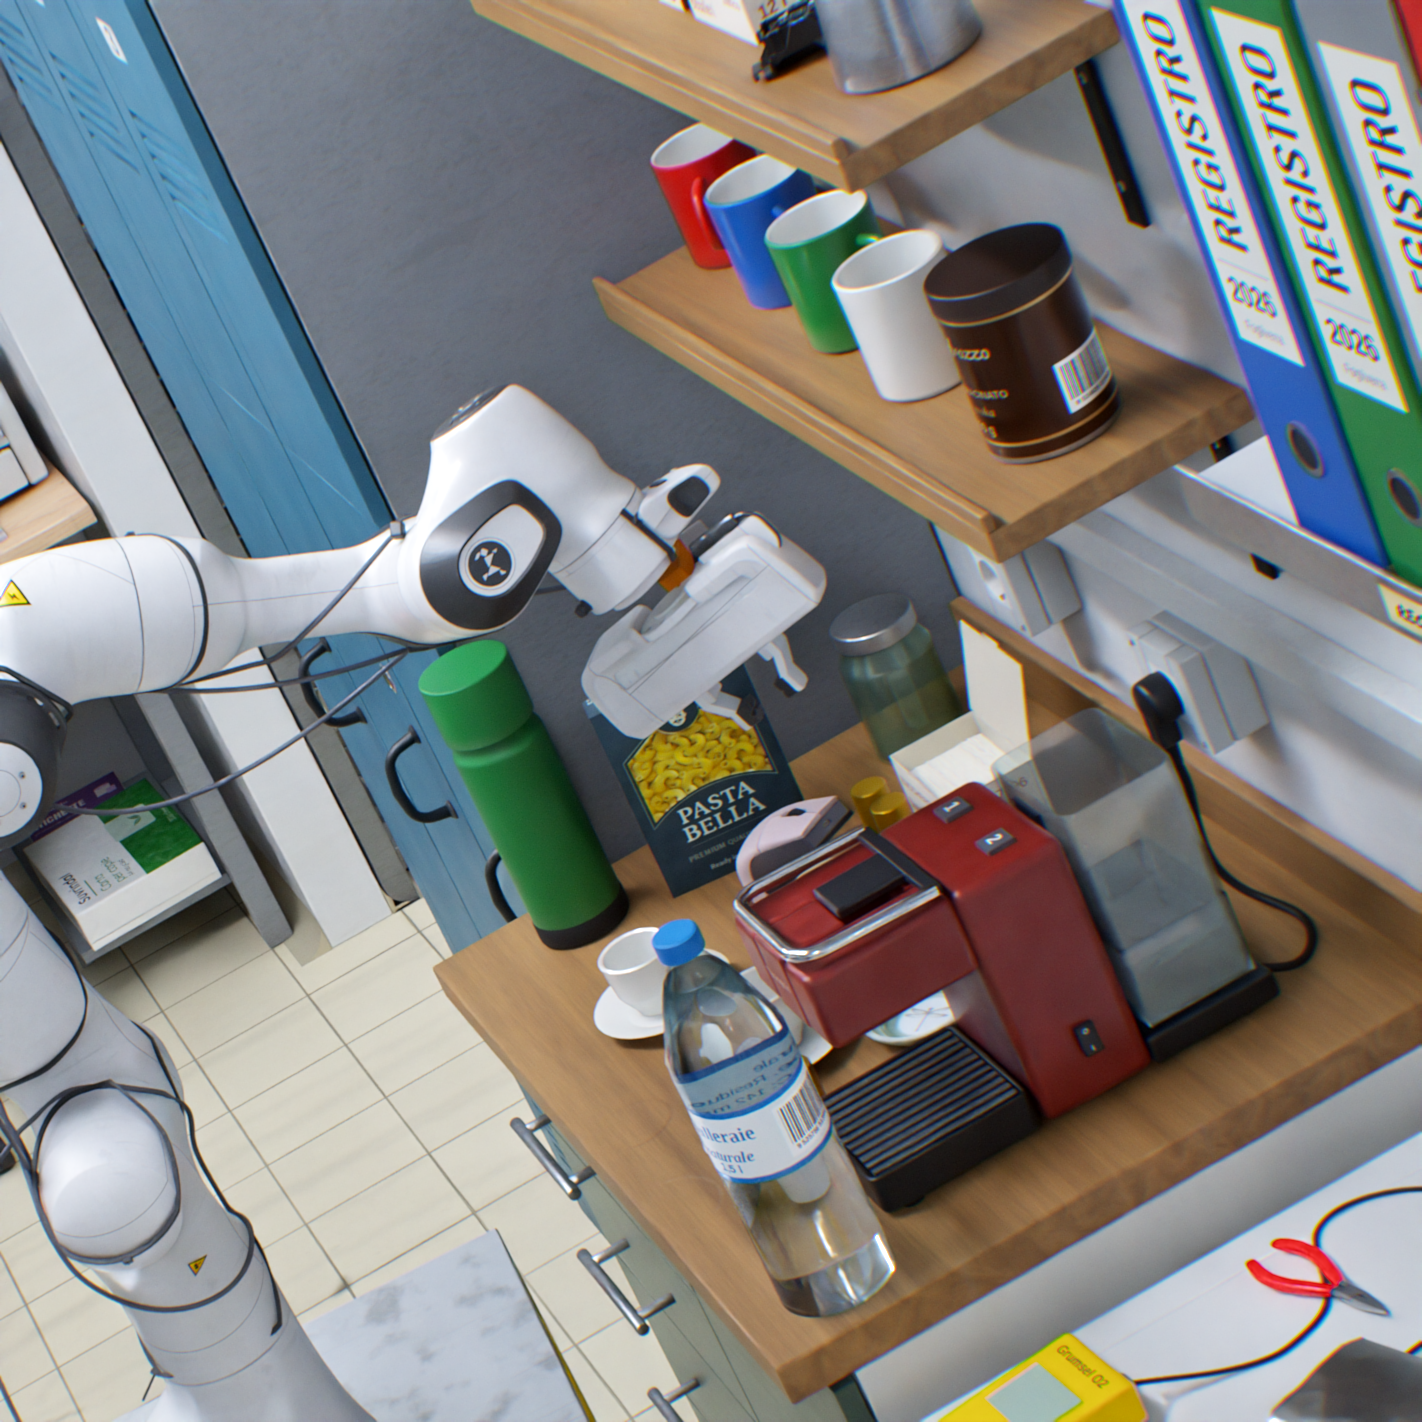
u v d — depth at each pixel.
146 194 3.606
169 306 3.858
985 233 3.002
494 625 2.876
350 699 3.018
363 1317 3.245
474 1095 5.156
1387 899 2.900
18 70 3.974
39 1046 2.856
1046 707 3.429
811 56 2.719
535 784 3.367
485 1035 3.412
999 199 2.935
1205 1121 2.861
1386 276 1.623
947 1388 2.879
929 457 2.799
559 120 3.297
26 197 5.138
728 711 2.979
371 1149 5.154
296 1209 5.112
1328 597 2.751
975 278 2.679
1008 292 2.653
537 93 3.284
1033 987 2.874
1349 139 1.588
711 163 3.196
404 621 2.939
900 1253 2.884
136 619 2.781
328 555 2.959
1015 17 2.612
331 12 3.211
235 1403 3.005
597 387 3.391
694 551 2.912
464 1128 5.099
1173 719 2.998
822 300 2.982
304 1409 3.023
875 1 2.573
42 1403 4.992
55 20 3.561
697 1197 3.051
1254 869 3.099
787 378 3.015
